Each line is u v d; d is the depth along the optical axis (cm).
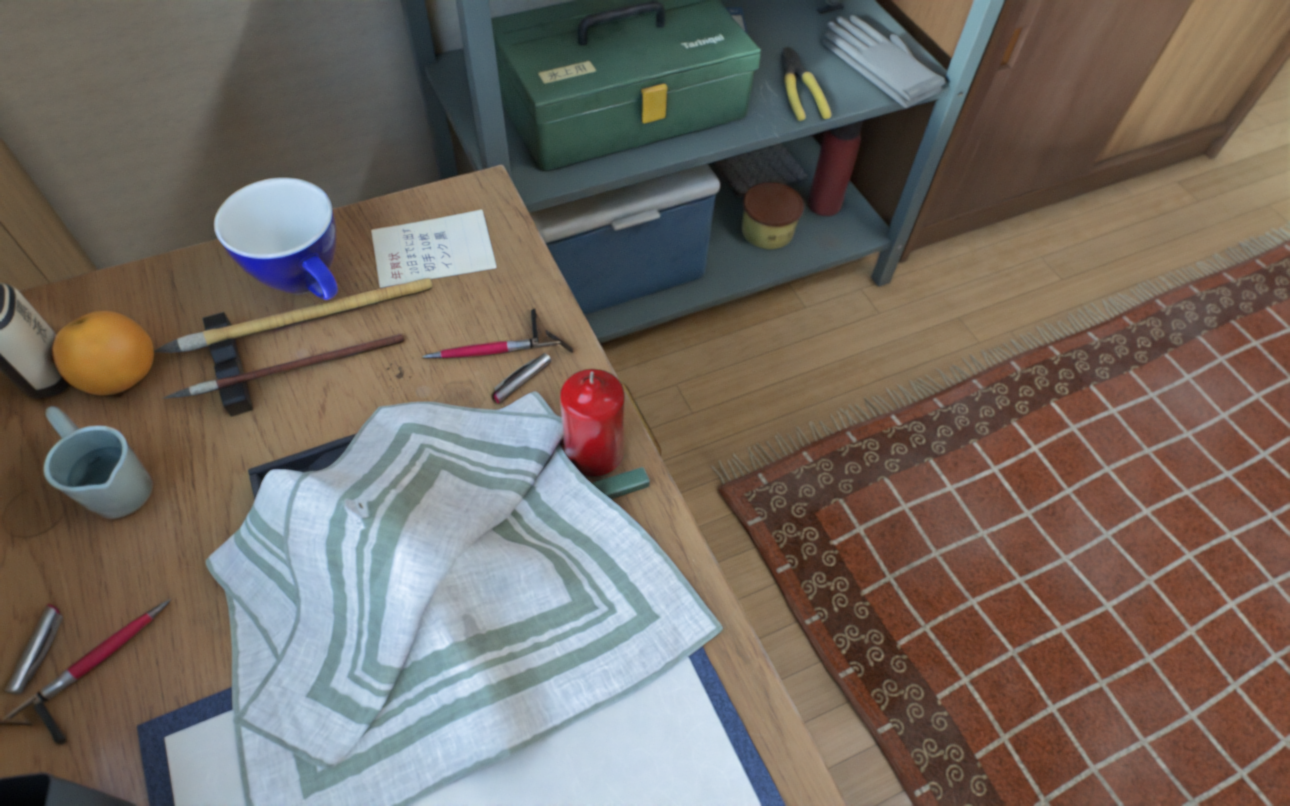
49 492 68.3
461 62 143.4
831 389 170.7
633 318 162.2
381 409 73.3
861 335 178.6
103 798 52.4
